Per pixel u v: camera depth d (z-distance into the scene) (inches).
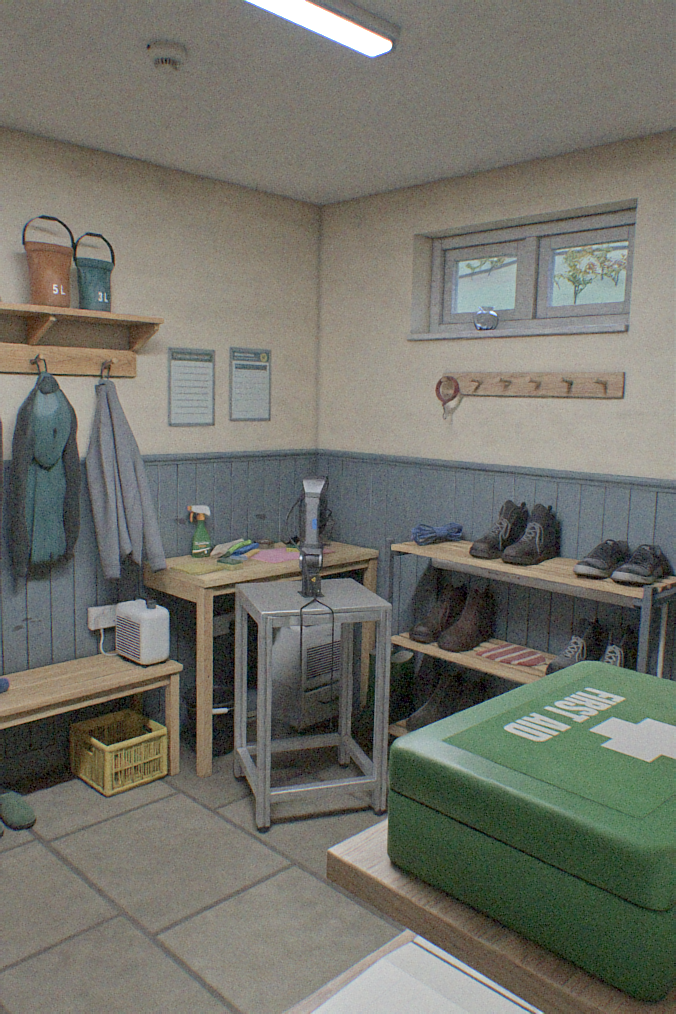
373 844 22.45
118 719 132.33
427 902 19.92
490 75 90.27
